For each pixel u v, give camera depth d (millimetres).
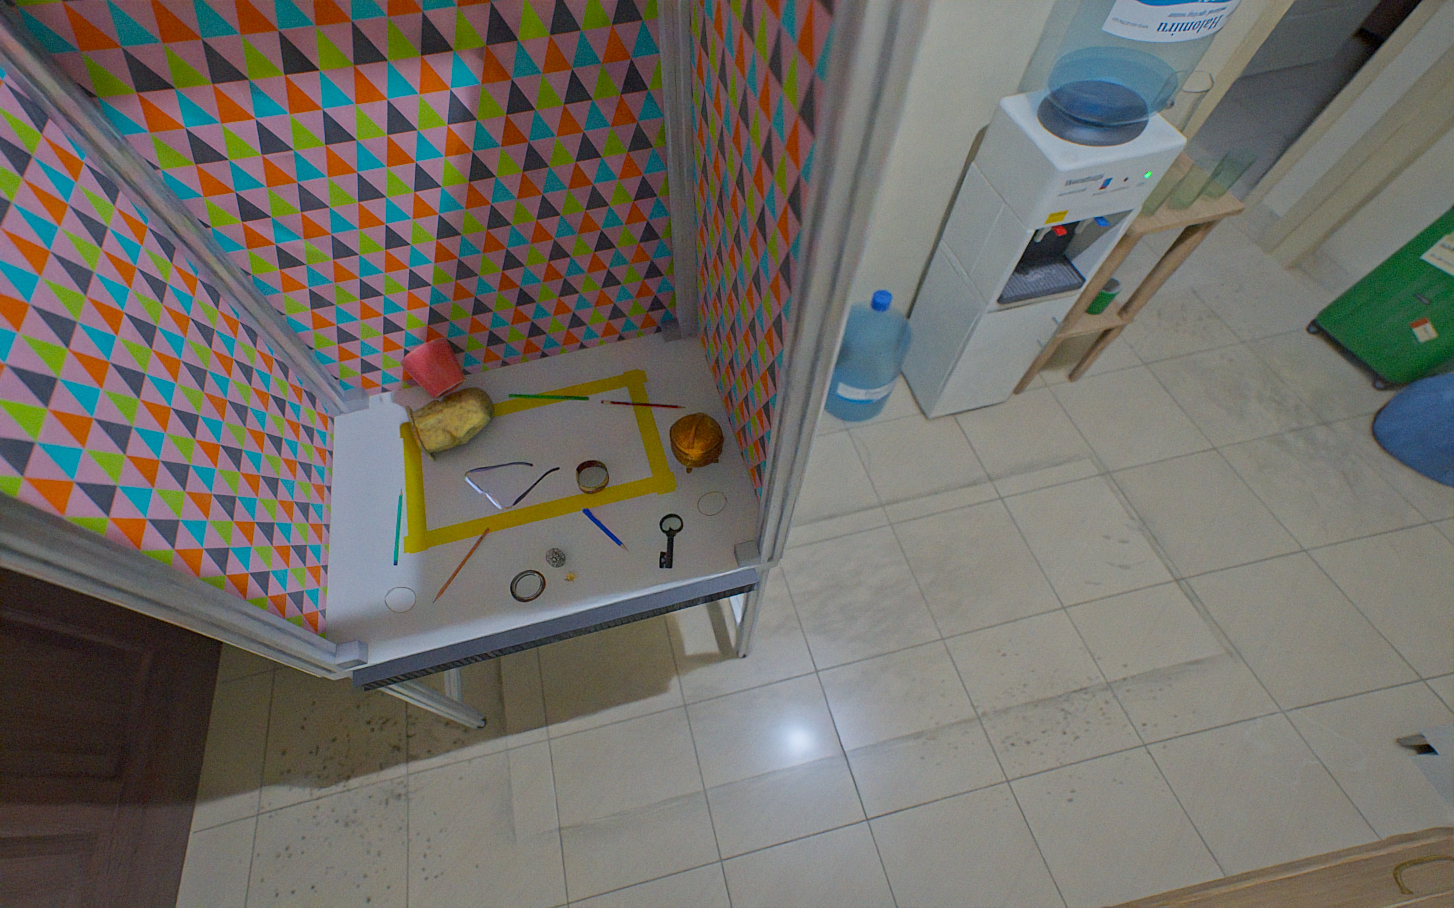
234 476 937
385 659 1053
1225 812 1551
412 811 1612
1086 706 1682
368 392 1339
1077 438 2117
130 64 780
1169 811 1554
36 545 577
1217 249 2553
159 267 892
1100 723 1659
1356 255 2314
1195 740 1632
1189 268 2503
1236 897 1300
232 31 774
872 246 1862
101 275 785
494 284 1183
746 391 1057
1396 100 2140
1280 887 1304
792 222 653
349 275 1088
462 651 1058
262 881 1549
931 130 1568
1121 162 1359
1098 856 1510
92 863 1365
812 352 636
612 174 1052
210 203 933
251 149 885
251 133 868
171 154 869
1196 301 2415
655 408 1302
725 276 1004
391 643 1067
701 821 1577
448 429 1220
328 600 1111
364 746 1698
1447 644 1740
